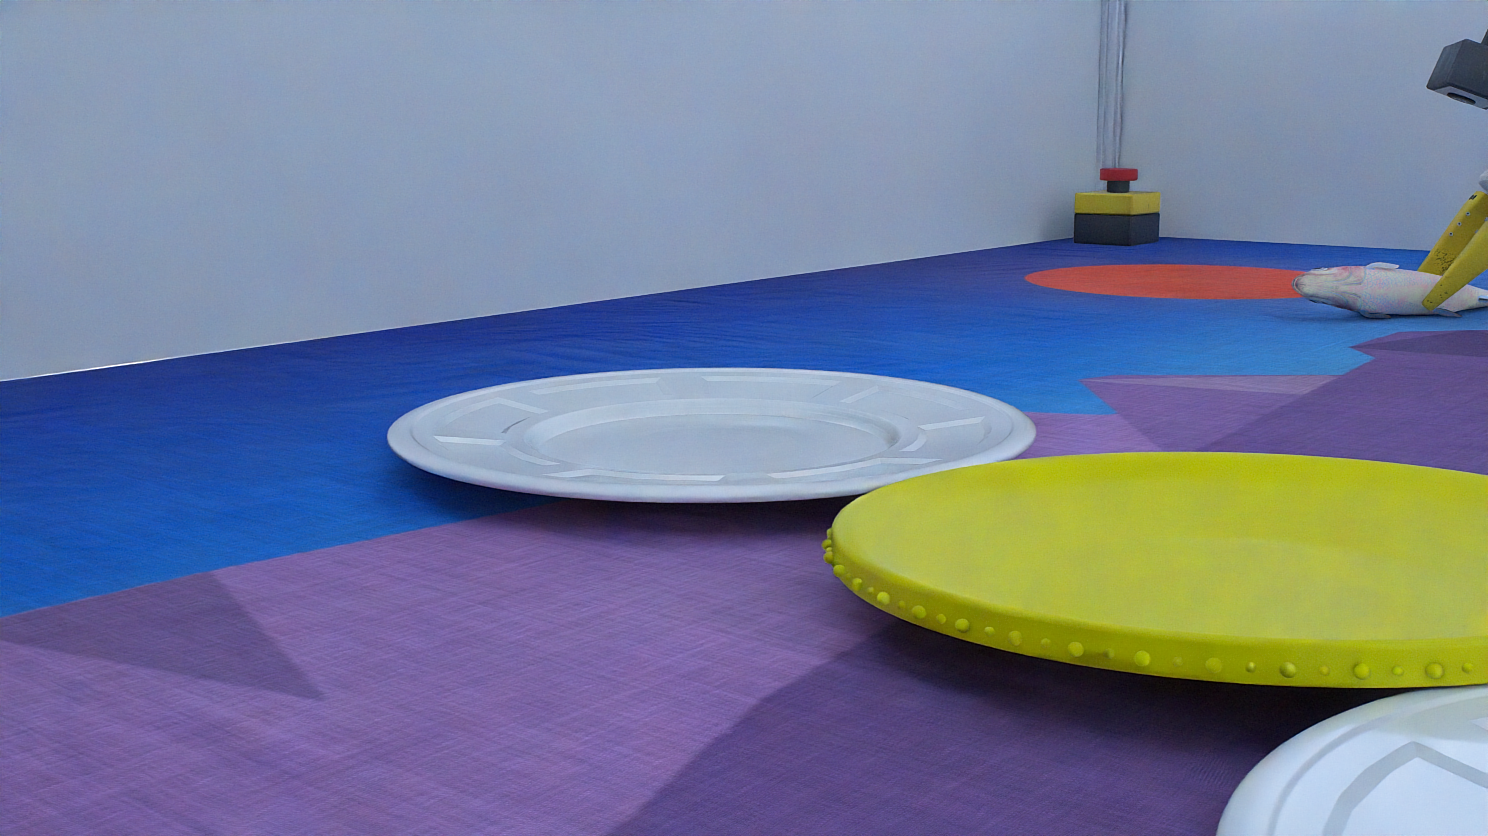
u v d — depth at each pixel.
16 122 0.905
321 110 1.057
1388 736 0.348
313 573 0.539
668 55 1.301
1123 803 0.360
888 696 0.425
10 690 0.432
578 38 1.223
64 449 0.734
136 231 0.968
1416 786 0.330
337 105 1.066
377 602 0.507
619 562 0.550
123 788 0.370
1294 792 0.319
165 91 0.971
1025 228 1.762
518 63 1.181
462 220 1.158
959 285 1.371
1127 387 0.881
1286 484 0.584
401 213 1.116
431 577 0.534
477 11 1.146
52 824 0.352
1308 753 0.335
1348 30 1.685
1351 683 0.370
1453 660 0.369
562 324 1.140
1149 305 1.232
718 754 0.388
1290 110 1.735
